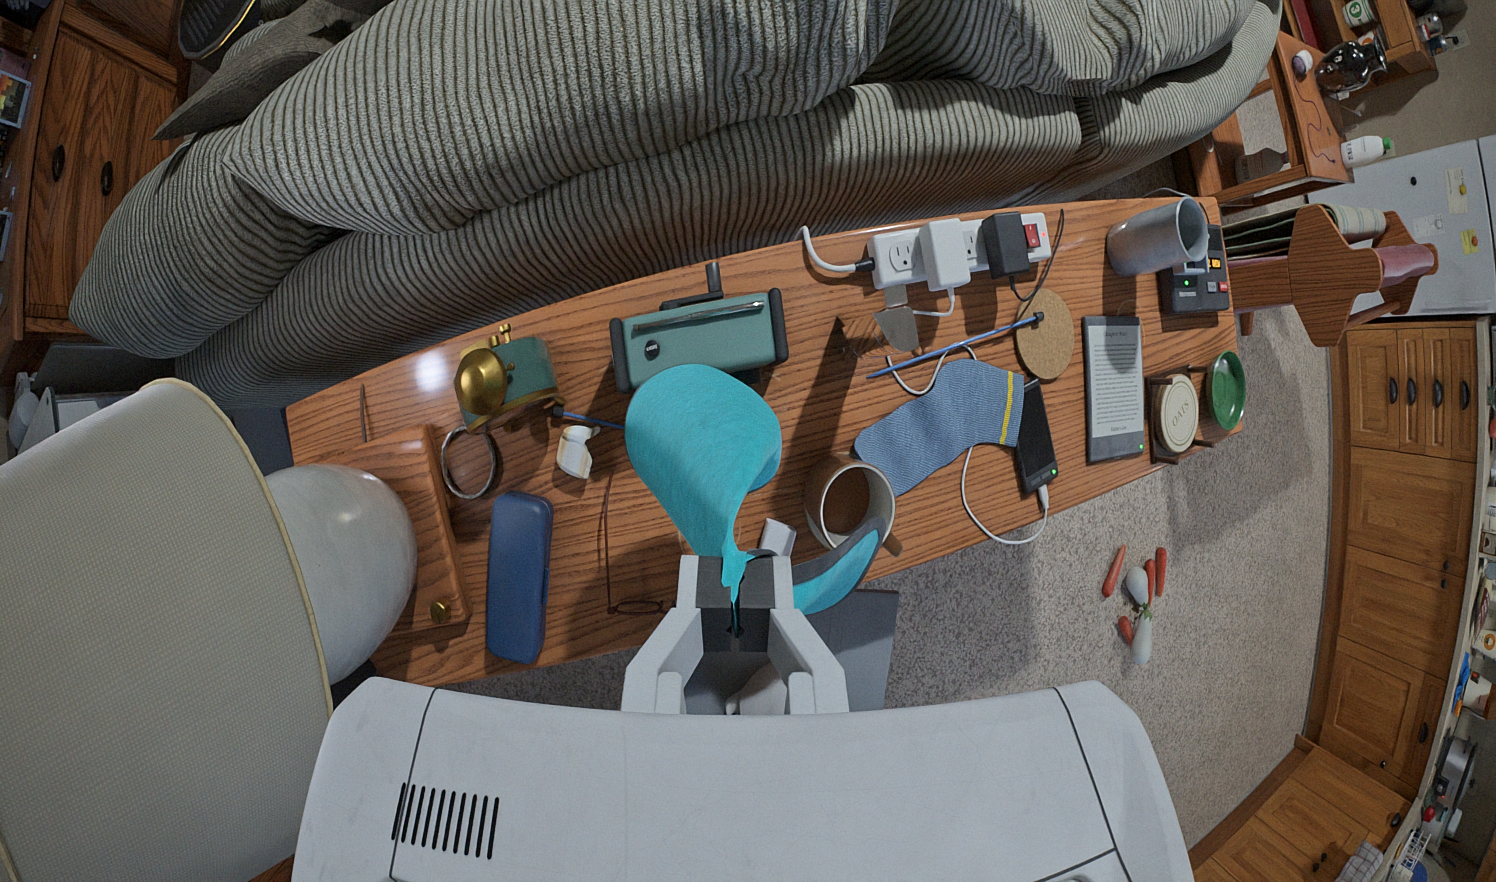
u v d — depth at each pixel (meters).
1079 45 0.563
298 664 0.224
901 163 0.638
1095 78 0.595
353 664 0.378
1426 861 0.849
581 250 0.644
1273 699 1.692
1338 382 1.539
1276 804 1.519
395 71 0.395
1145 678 1.535
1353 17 0.996
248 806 0.173
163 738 0.126
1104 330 0.618
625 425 0.373
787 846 0.085
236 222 0.394
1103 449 0.631
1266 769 1.745
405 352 0.793
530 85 0.440
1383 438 1.271
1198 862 1.592
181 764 0.133
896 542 0.517
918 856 0.083
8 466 0.077
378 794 0.080
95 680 0.095
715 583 0.137
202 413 0.211
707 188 0.606
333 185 0.399
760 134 0.591
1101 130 0.663
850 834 0.086
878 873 0.081
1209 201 0.640
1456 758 0.767
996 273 0.553
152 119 0.814
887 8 0.486
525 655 0.532
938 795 0.091
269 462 0.882
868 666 0.791
